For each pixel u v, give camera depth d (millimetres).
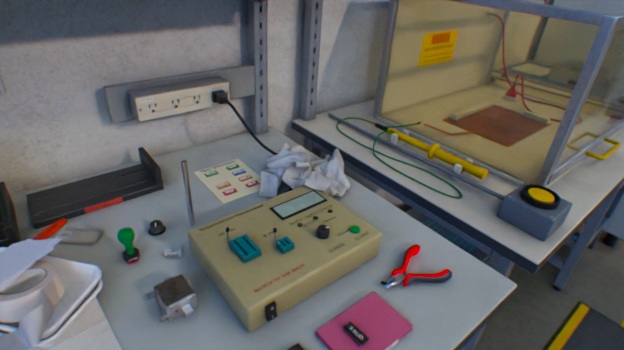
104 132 853
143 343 502
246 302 508
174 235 690
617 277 1907
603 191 910
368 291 603
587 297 1781
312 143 1178
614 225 2031
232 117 1056
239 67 947
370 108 1300
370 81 1364
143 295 570
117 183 800
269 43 1028
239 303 517
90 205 730
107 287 579
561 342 1554
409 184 888
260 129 1073
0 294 474
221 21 915
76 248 647
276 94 1119
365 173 1025
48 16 697
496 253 774
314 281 574
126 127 880
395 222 761
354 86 1321
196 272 617
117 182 804
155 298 567
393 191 961
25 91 724
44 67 727
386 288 610
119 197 760
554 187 913
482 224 771
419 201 858
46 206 719
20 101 726
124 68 822
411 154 989
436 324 555
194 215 744
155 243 669
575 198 876
